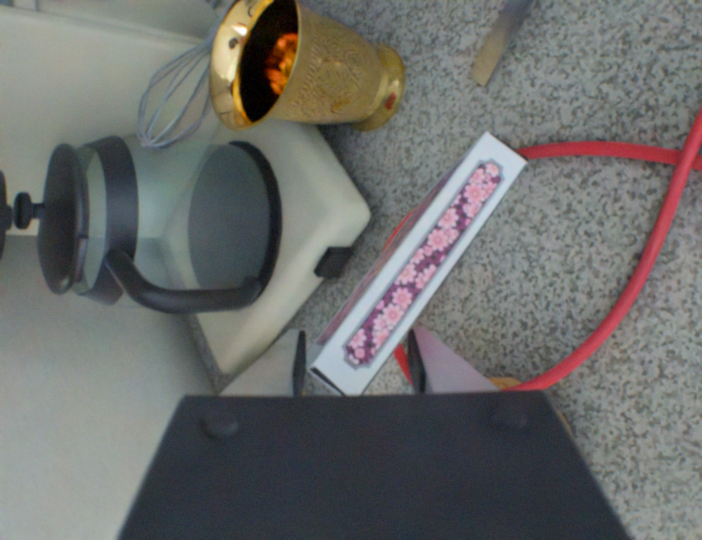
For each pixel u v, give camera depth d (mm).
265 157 402
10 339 443
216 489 91
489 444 103
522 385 278
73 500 391
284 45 361
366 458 100
